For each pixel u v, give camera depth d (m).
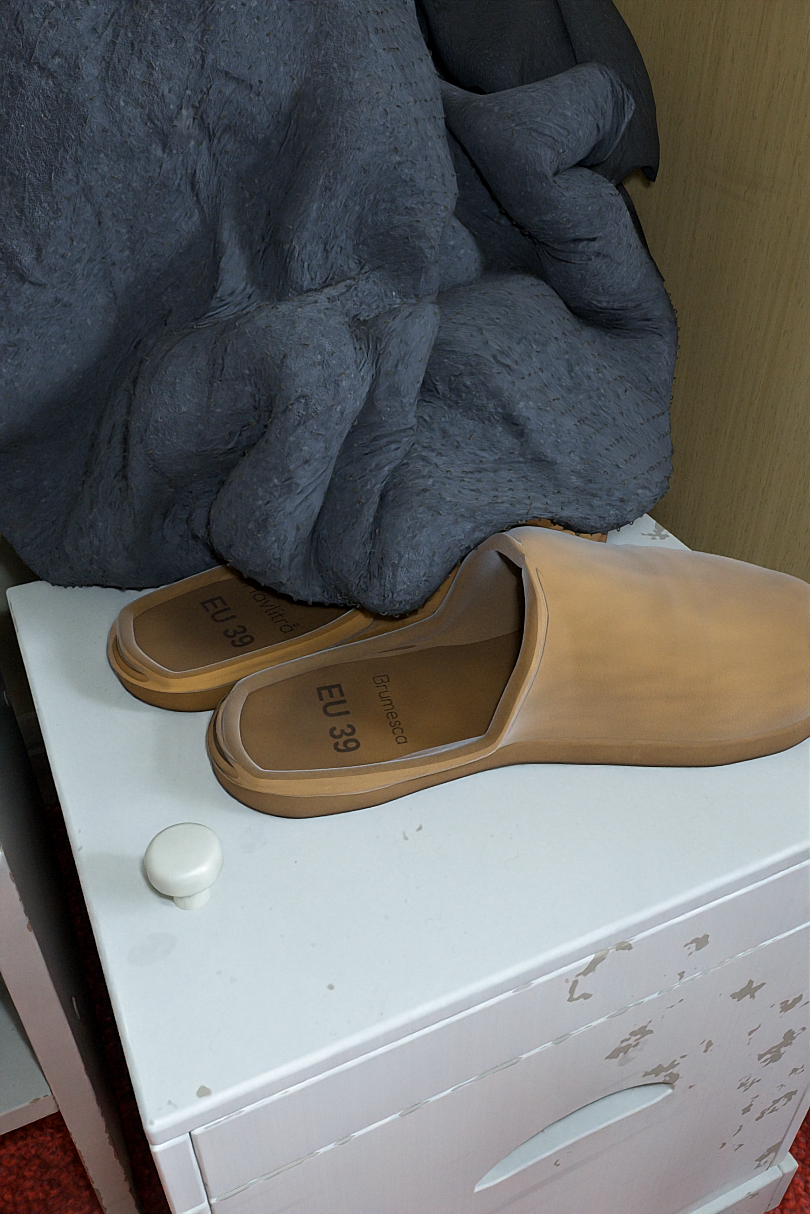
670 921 0.364
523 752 0.401
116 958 0.340
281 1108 0.320
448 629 0.442
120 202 0.431
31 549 0.508
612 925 0.349
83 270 0.444
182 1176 0.317
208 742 0.397
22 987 0.446
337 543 0.415
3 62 0.401
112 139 0.411
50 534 0.506
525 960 0.338
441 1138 0.382
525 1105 0.398
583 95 0.469
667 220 0.654
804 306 0.568
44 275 0.432
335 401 0.389
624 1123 0.455
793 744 0.410
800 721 0.404
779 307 0.585
